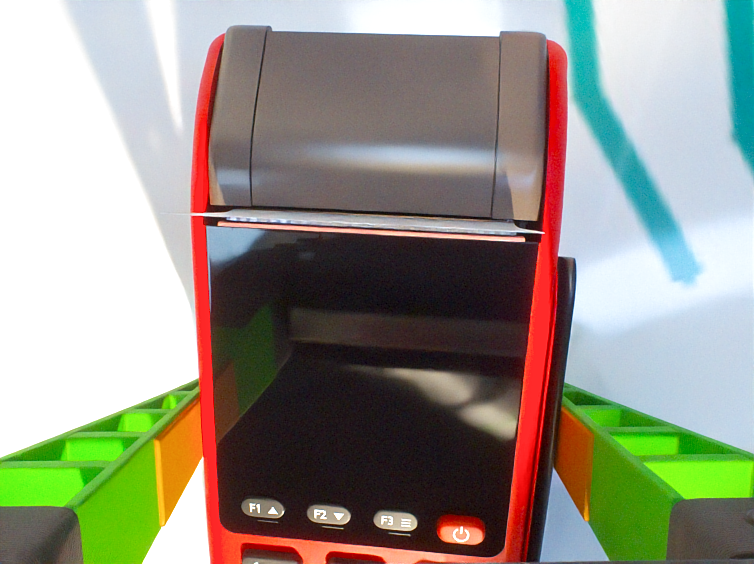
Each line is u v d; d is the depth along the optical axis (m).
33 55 0.159
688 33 0.144
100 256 0.162
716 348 0.150
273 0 0.152
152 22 0.155
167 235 0.160
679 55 0.144
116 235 0.161
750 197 0.146
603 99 0.147
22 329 0.166
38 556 0.070
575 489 0.115
